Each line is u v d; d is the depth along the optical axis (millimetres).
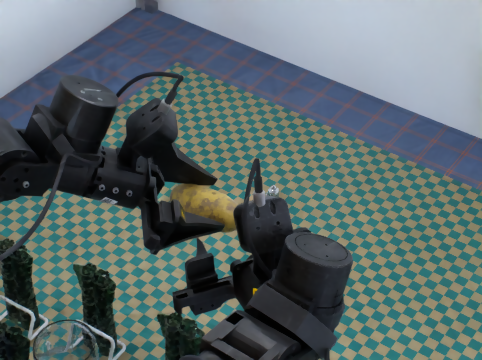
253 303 873
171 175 1132
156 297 1361
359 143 1621
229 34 1838
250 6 1771
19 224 1463
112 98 1013
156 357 1285
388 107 1696
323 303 877
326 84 1743
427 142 1628
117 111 1671
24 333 1311
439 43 1583
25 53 1700
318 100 1707
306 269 864
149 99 1698
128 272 1395
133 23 1874
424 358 1294
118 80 1738
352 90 1731
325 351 870
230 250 1432
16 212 1482
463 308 1360
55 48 1761
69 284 1376
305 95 1717
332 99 1710
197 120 1657
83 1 1776
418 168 1577
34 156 974
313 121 1662
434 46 1592
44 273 1391
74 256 1416
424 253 1436
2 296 1290
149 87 1723
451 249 1444
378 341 1313
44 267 1400
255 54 1807
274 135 1632
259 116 1669
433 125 1662
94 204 1498
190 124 1649
